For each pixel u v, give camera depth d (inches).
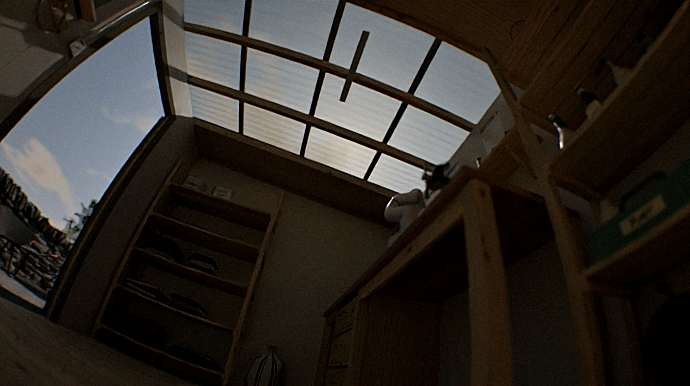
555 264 39.06
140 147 76.73
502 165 56.49
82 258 53.23
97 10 36.97
